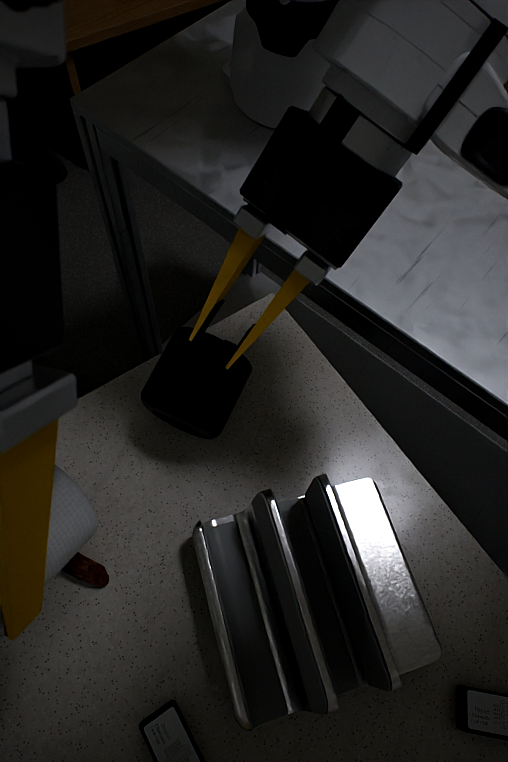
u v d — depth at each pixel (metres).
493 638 0.410
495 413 0.526
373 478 0.462
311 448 0.472
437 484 1.072
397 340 0.553
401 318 0.542
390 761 0.371
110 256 1.602
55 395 0.150
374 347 1.503
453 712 0.386
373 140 0.255
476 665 0.401
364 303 0.548
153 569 0.420
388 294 0.555
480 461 1.099
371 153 0.258
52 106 1.779
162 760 0.353
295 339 0.522
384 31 0.224
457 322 0.543
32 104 1.832
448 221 0.605
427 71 0.226
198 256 1.619
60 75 1.505
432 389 1.452
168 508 0.442
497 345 0.533
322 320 1.237
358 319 0.574
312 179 0.270
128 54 1.896
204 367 0.415
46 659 0.388
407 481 0.463
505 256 0.586
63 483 0.207
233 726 0.375
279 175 0.279
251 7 0.575
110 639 0.396
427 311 0.547
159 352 1.241
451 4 0.213
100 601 0.408
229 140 0.648
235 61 0.657
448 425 1.132
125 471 0.454
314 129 0.265
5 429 0.134
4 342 0.138
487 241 0.595
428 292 0.558
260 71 0.620
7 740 0.365
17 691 0.378
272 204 0.284
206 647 0.397
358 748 0.373
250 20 0.597
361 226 0.276
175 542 0.430
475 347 0.530
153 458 0.461
